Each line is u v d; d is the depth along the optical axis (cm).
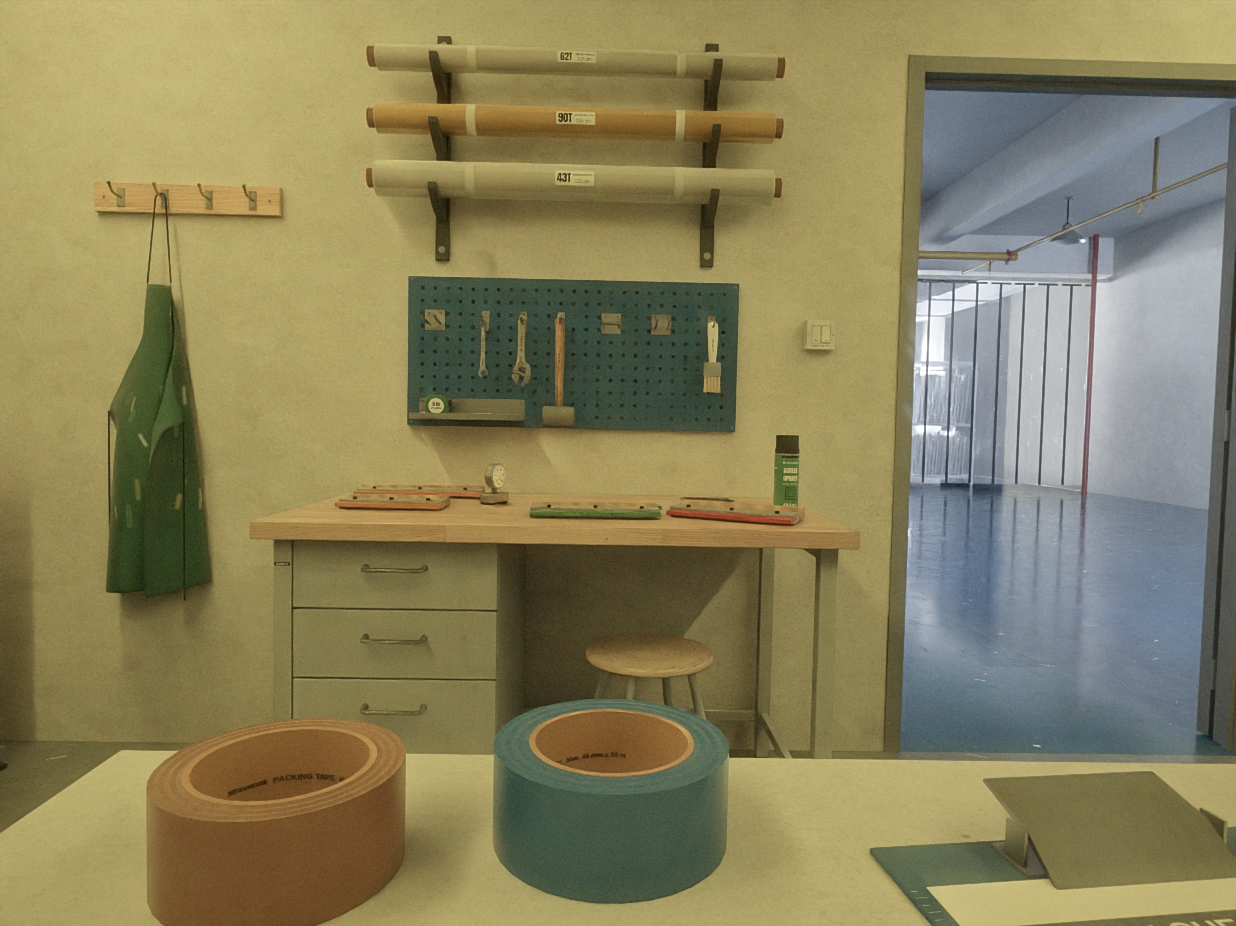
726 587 246.4
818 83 239.7
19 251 238.0
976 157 899.9
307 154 238.1
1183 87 245.8
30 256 238.1
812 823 41.0
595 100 238.8
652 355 240.6
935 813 42.3
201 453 241.7
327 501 207.4
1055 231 1228.8
